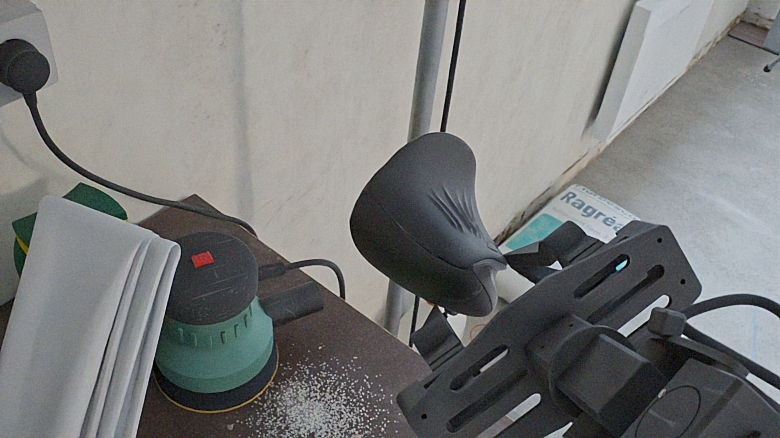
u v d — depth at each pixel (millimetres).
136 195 699
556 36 1587
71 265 562
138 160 791
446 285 389
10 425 567
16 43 551
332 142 1086
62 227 565
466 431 312
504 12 1324
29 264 568
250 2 805
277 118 951
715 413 200
